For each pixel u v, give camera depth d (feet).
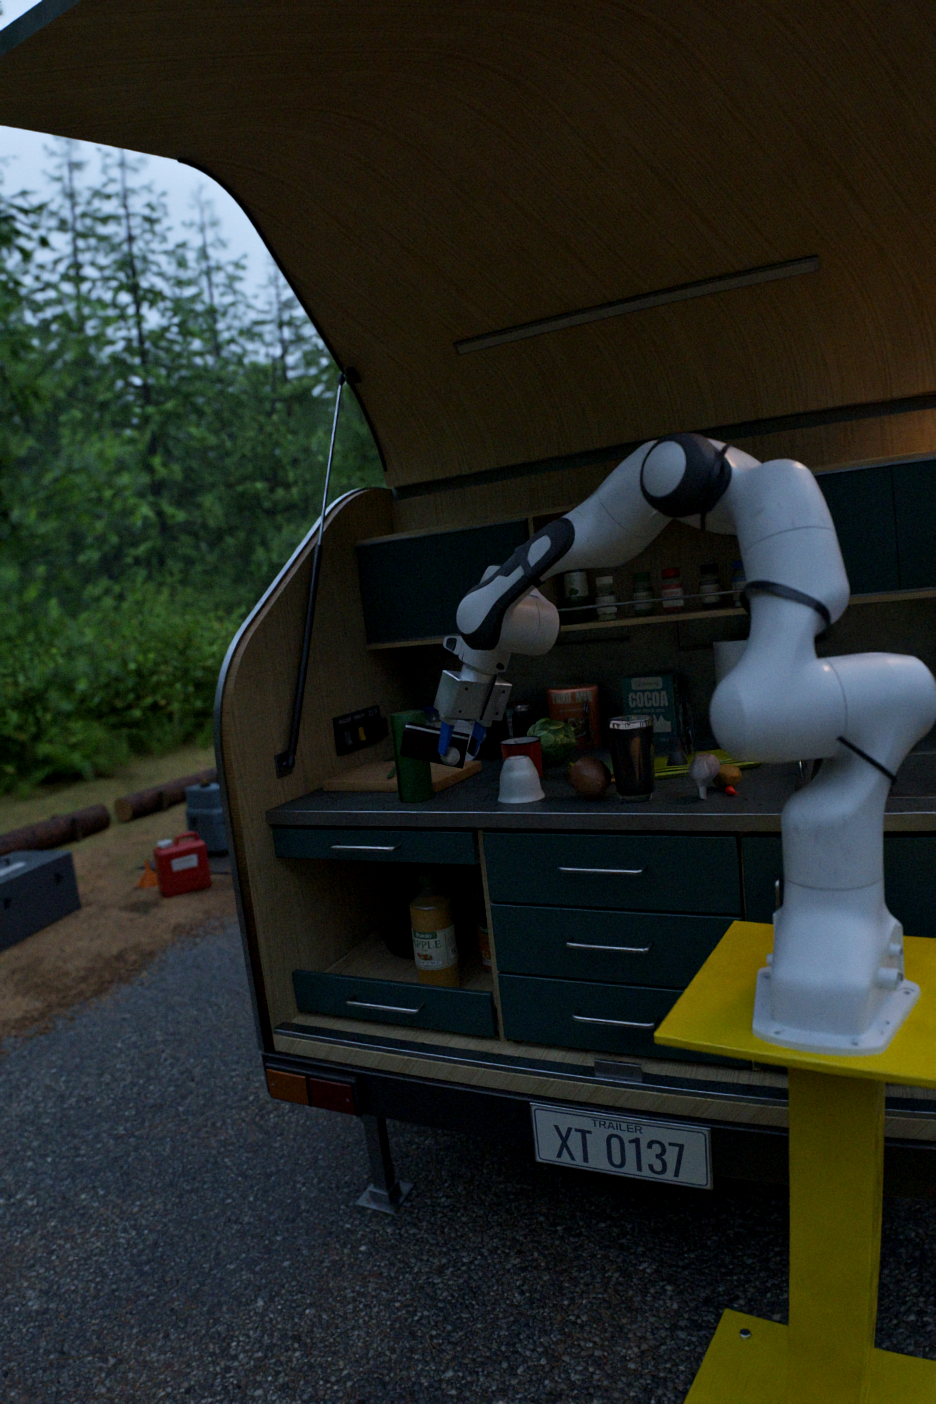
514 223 5.249
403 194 5.216
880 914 2.892
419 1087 4.846
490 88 4.508
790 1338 3.195
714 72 4.232
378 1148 5.658
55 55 3.238
